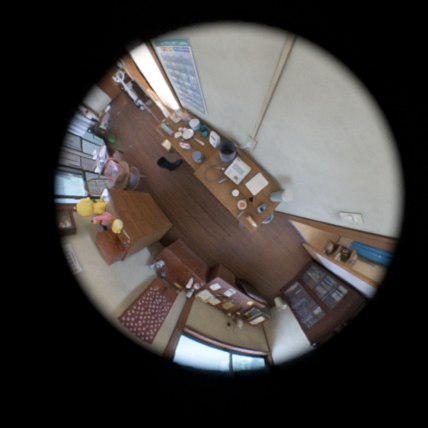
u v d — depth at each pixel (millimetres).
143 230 959
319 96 153
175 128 890
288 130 348
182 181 1632
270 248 1596
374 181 151
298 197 682
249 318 1128
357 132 133
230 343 637
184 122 893
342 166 246
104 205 721
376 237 188
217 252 1592
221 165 788
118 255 616
